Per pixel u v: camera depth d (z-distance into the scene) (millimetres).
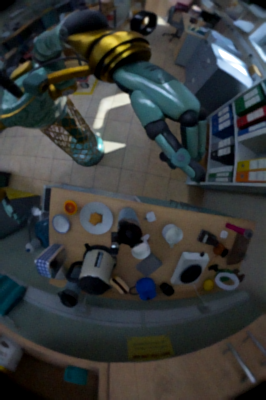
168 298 628
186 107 71
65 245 602
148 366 105
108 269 493
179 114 75
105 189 1480
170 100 71
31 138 1323
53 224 565
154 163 1498
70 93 348
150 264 611
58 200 578
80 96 1328
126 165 1474
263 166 487
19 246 779
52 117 431
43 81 64
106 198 598
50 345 192
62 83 267
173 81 68
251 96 477
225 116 822
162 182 1527
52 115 418
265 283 438
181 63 1299
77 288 453
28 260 680
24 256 698
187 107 71
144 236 602
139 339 341
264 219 640
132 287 617
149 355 247
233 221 675
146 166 1494
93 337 315
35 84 60
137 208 614
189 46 883
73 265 516
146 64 69
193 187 1566
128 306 565
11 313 234
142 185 1511
